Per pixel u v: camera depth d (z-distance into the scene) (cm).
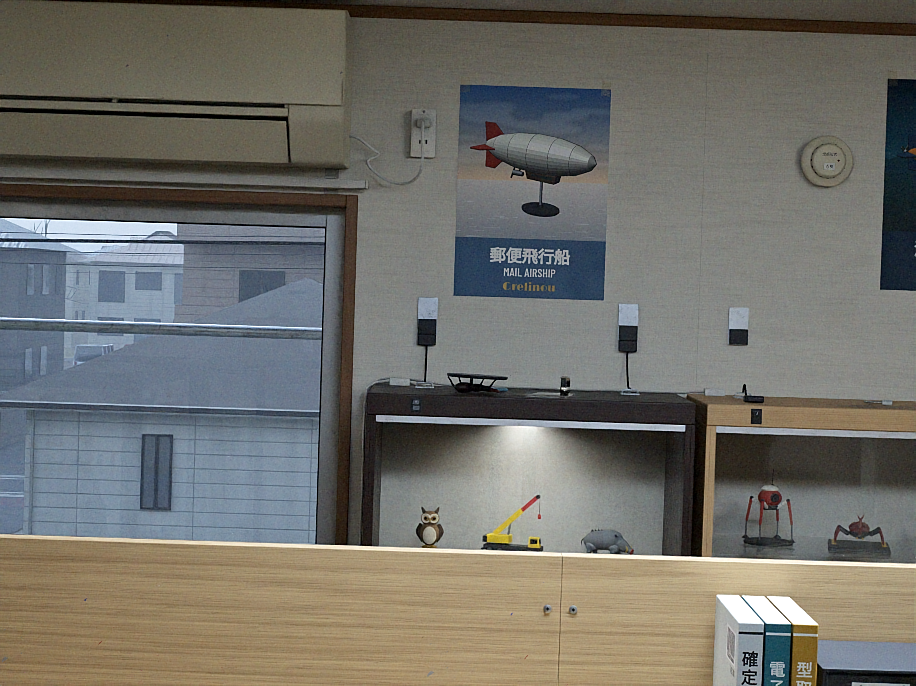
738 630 167.4
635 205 389.8
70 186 388.9
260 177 384.5
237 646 183.4
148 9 364.5
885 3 362.9
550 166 389.5
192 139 371.5
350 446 391.1
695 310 390.3
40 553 183.2
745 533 377.4
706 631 183.3
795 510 389.3
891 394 390.7
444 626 183.3
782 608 175.3
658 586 183.2
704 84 389.2
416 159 389.6
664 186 389.7
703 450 359.4
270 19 364.5
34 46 364.7
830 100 389.2
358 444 391.1
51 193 389.0
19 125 369.8
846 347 390.5
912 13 374.4
